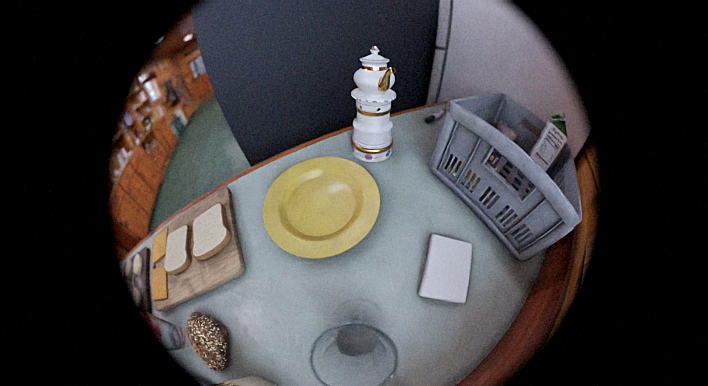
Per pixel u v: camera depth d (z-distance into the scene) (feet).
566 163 0.610
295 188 1.111
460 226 0.906
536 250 0.531
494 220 0.810
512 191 0.623
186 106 10.547
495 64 1.168
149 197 4.178
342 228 0.919
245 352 0.480
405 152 1.319
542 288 0.444
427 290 0.660
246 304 0.659
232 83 1.315
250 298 0.683
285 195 1.054
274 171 1.243
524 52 0.726
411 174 1.173
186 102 11.841
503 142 0.578
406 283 0.741
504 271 0.686
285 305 0.680
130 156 2.844
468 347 0.470
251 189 1.141
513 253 0.697
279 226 0.894
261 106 1.722
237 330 0.555
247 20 0.878
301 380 0.426
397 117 1.675
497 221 0.790
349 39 1.601
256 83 1.486
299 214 0.990
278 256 0.842
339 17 1.311
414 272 0.772
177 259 0.658
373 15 1.418
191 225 0.874
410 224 0.940
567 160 0.603
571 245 0.383
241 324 0.582
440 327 0.577
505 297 0.587
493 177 0.727
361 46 1.741
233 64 1.169
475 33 1.102
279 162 1.303
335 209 1.006
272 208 0.966
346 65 1.879
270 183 1.169
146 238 0.800
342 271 0.796
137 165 3.435
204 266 0.706
